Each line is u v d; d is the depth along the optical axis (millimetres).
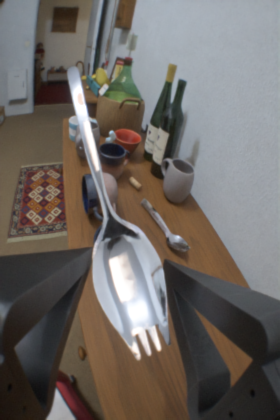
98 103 729
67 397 476
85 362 753
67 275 59
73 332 843
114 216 103
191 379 56
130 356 267
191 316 76
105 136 781
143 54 913
